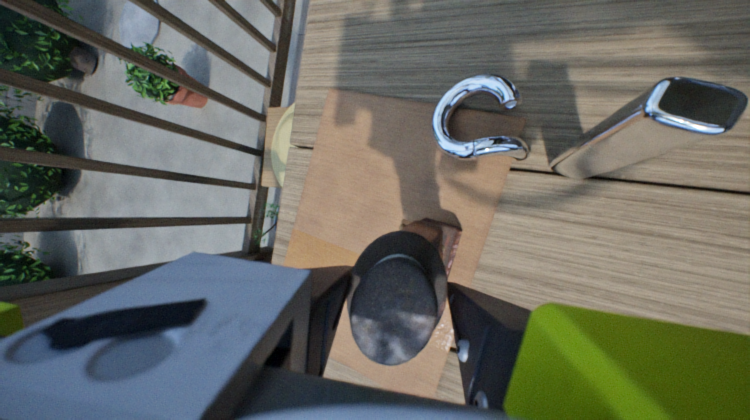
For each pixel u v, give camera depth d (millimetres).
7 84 431
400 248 89
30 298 476
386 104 220
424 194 209
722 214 152
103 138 2370
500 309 70
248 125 1772
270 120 844
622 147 108
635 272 166
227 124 1839
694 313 156
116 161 2298
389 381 218
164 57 1630
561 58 180
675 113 81
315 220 244
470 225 196
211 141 773
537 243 185
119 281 598
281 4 930
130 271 652
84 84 2487
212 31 1897
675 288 159
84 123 2482
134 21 2121
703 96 79
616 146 110
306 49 253
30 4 437
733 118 77
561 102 180
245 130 1781
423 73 214
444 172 203
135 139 2206
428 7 213
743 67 150
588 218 174
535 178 185
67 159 508
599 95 173
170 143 2050
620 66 169
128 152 2238
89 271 2435
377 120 223
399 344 78
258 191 970
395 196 217
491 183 192
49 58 2091
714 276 153
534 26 186
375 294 78
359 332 80
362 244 227
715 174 153
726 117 77
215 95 760
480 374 63
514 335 51
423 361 208
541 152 184
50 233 2692
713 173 154
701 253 155
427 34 213
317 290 61
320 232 242
